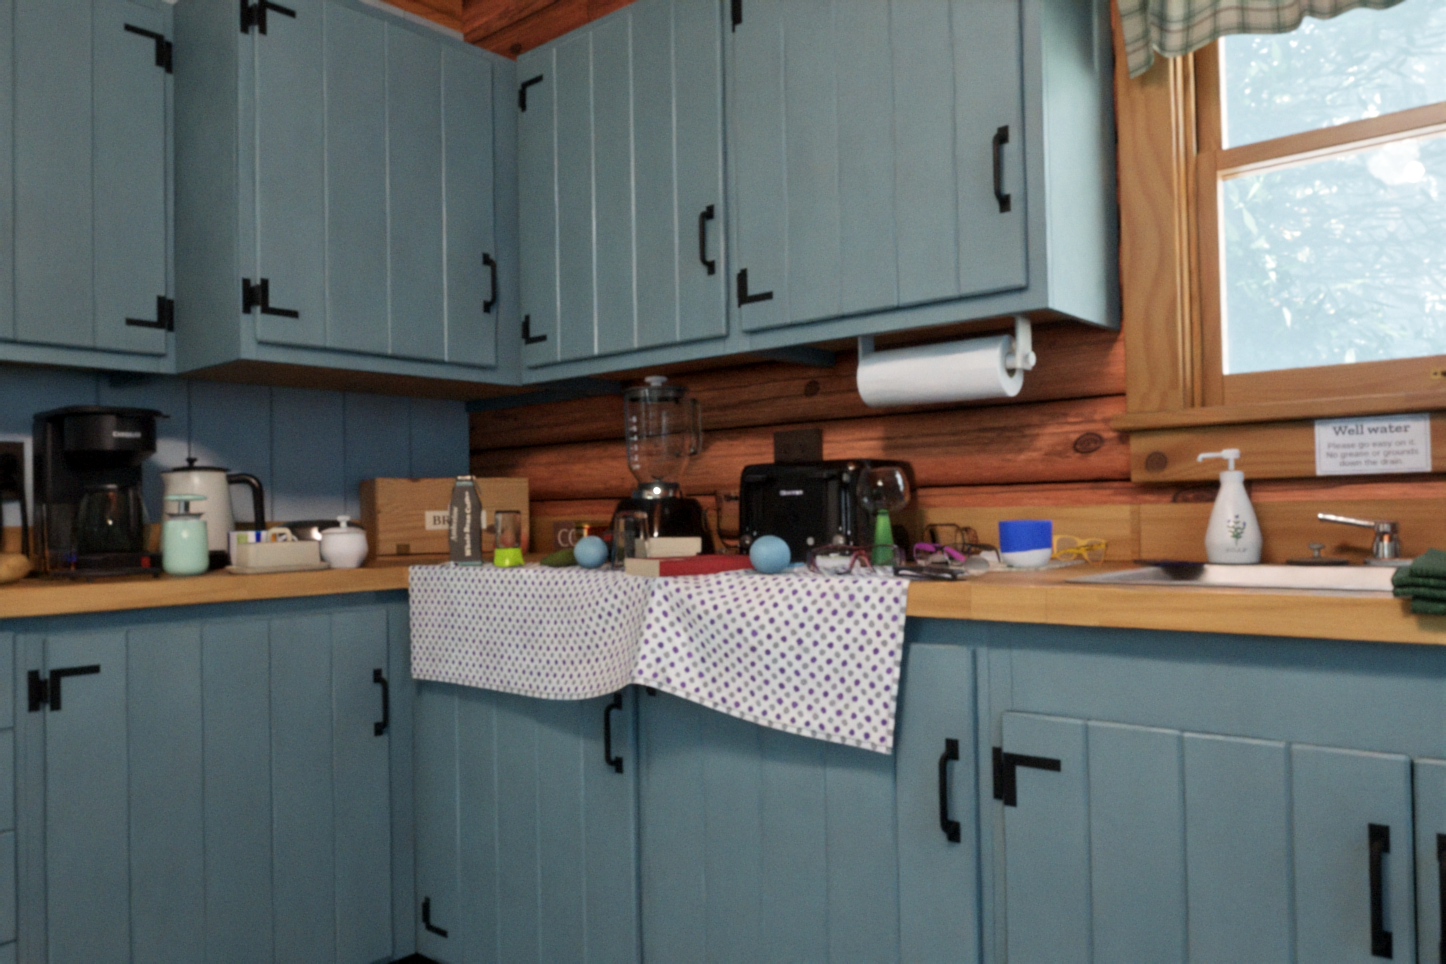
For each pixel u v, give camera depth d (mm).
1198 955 1199
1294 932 1138
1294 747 1136
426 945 2178
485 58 2442
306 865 2036
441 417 3034
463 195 2360
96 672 1765
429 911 2169
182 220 2160
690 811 1703
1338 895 1108
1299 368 1734
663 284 2144
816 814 1543
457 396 2963
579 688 1773
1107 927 1266
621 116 2224
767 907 1601
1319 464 1653
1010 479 2033
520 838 1982
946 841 1406
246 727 1956
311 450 2730
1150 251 1821
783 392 2353
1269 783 1151
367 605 2174
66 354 2025
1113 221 1861
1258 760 1159
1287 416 1655
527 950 1968
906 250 1779
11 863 1665
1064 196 1699
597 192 2271
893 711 1421
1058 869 1306
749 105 1999
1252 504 1713
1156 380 1814
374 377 2534
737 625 1539
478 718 2065
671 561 1632
